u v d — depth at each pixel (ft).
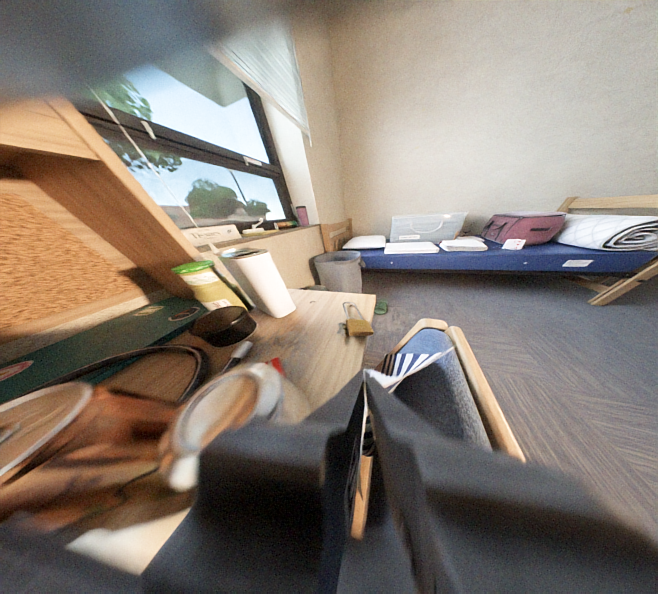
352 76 4.064
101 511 0.241
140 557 0.169
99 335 0.961
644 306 3.457
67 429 0.203
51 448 0.189
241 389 0.325
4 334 0.830
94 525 0.350
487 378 2.399
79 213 0.934
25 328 0.878
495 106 3.785
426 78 3.780
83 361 0.766
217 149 2.321
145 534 0.190
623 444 1.656
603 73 3.170
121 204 0.768
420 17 3.288
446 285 5.229
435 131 4.324
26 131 0.488
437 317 3.801
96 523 0.353
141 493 0.272
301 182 3.743
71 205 0.898
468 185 4.908
